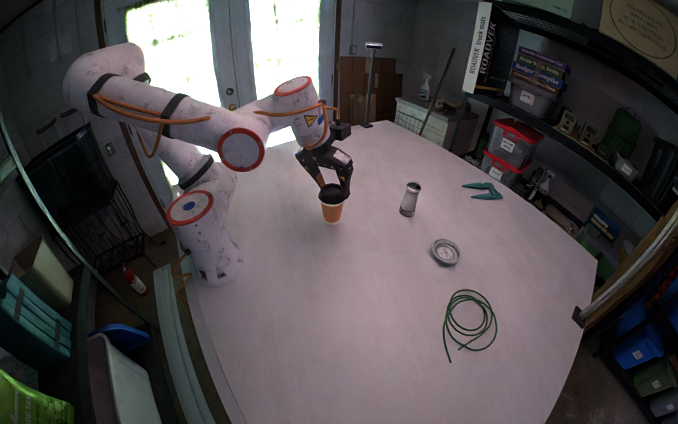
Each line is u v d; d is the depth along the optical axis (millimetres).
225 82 1468
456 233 719
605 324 842
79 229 1213
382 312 521
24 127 478
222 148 327
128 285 1391
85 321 528
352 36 1755
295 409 358
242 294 531
